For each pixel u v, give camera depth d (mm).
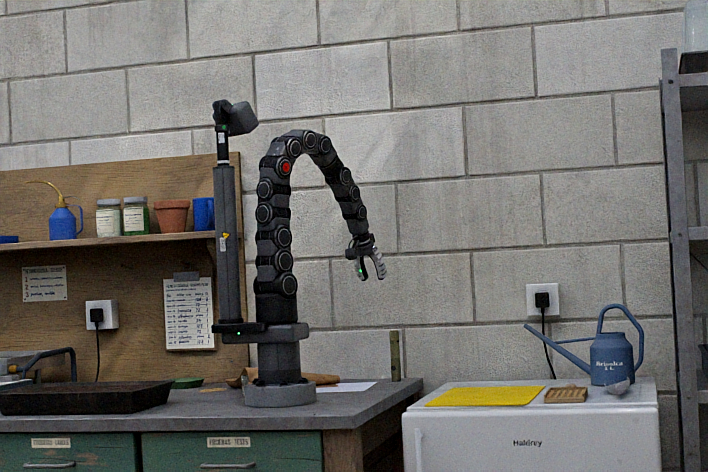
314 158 2722
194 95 3241
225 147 2597
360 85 3112
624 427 2308
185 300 3198
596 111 2945
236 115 2593
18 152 3389
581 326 2946
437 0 3060
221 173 2581
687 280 2437
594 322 2938
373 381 3006
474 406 2455
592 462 2323
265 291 2589
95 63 3326
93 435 2500
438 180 3057
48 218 3332
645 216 2908
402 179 3079
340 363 3116
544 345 2919
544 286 2928
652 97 2908
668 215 2880
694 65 2515
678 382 2777
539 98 2989
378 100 3098
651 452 2293
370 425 2588
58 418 2513
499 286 3005
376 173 3097
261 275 2594
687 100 2658
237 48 3208
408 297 3069
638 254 2911
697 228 2437
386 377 3080
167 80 3264
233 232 2584
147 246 3247
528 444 2358
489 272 3012
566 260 2960
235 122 2609
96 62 3325
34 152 3375
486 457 2381
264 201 2594
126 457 2478
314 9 3150
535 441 2354
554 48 2975
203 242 3202
